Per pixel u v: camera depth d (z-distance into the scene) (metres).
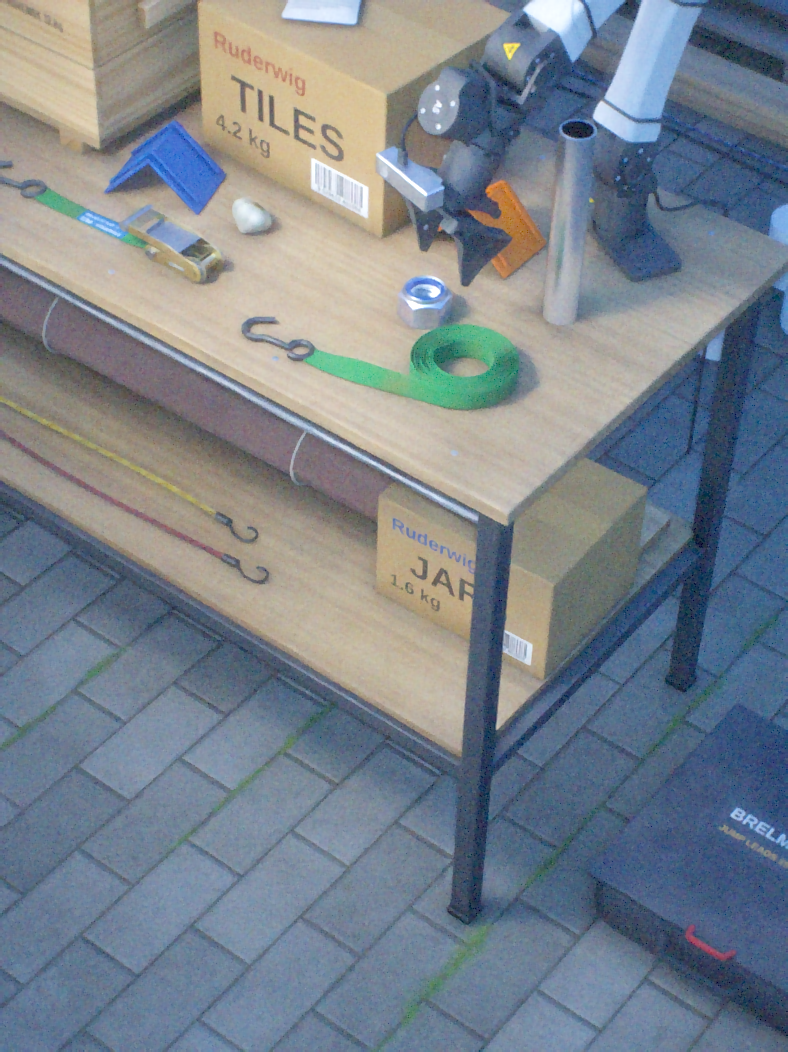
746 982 2.678
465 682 2.704
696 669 3.141
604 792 2.969
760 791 2.867
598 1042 2.680
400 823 2.921
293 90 2.564
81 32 2.576
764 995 2.671
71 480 2.948
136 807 2.928
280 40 2.540
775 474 3.452
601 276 2.557
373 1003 2.713
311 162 2.611
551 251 2.428
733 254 2.595
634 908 2.745
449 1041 2.675
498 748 2.647
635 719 3.068
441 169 2.378
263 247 2.580
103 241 2.580
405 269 2.556
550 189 2.683
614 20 4.324
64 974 2.731
